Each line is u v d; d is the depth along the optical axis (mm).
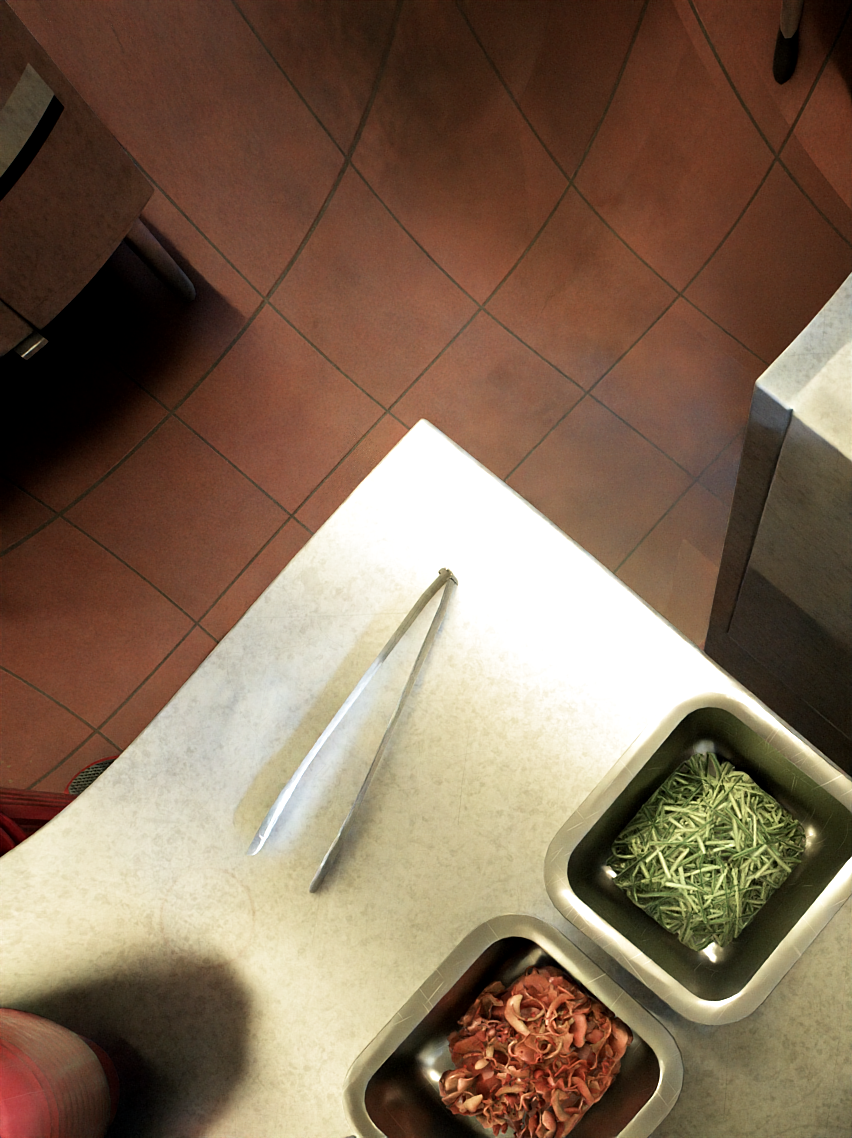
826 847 419
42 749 1242
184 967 433
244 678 440
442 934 434
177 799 437
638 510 1260
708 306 1276
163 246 1275
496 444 1265
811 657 657
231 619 1252
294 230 1278
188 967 433
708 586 1254
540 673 441
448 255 1279
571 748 439
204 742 439
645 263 1280
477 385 1270
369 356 1272
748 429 421
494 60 1287
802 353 377
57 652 1249
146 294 1272
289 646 441
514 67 1287
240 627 442
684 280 1278
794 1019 432
